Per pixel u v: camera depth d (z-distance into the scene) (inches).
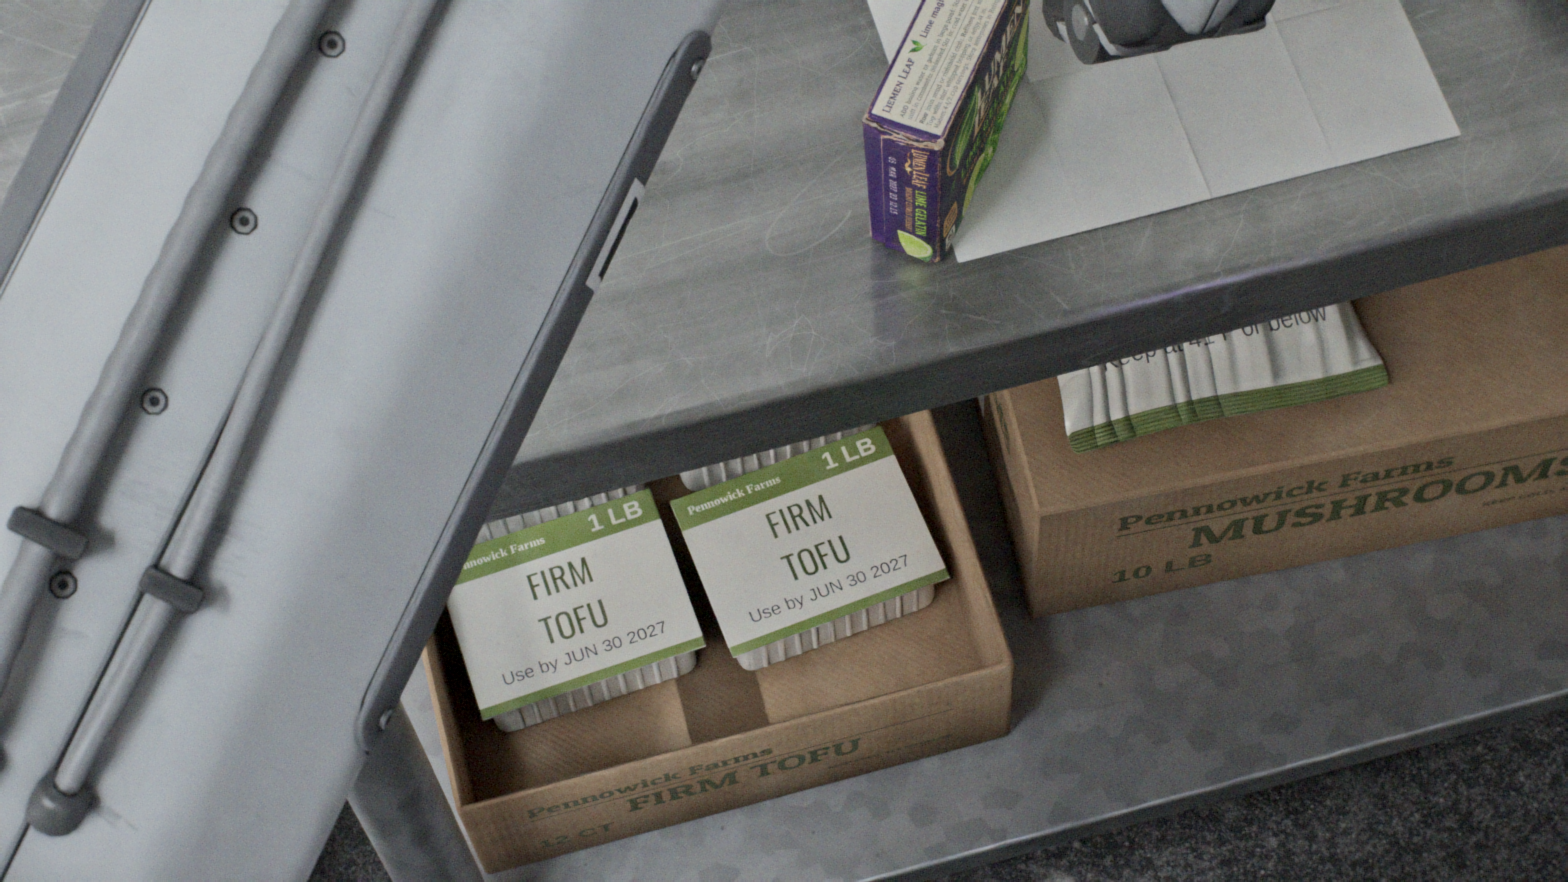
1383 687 60.33
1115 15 28.06
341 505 16.73
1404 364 57.77
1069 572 59.63
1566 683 60.14
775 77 38.15
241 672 16.50
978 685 57.18
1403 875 68.48
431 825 50.68
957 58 34.65
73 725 16.20
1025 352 36.53
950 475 58.94
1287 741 59.87
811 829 59.54
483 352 17.34
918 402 36.98
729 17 38.67
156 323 16.13
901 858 59.13
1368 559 61.76
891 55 38.18
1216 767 59.69
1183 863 68.93
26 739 16.14
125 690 16.05
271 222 16.54
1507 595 61.17
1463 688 60.22
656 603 60.03
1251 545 60.19
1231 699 60.40
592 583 60.33
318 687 17.03
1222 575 61.34
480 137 16.88
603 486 36.74
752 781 58.60
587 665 59.44
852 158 37.47
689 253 36.91
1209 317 37.02
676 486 63.33
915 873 59.18
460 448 17.44
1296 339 56.69
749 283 36.64
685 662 60.38
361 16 16.70
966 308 36.28
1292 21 38.07
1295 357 56.84
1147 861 69.01
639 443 35.96
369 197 16.69
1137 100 37.61
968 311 36.26
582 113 17.42
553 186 17.41
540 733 60.69
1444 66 37.63
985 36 34.77
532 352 17.73
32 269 16.88
